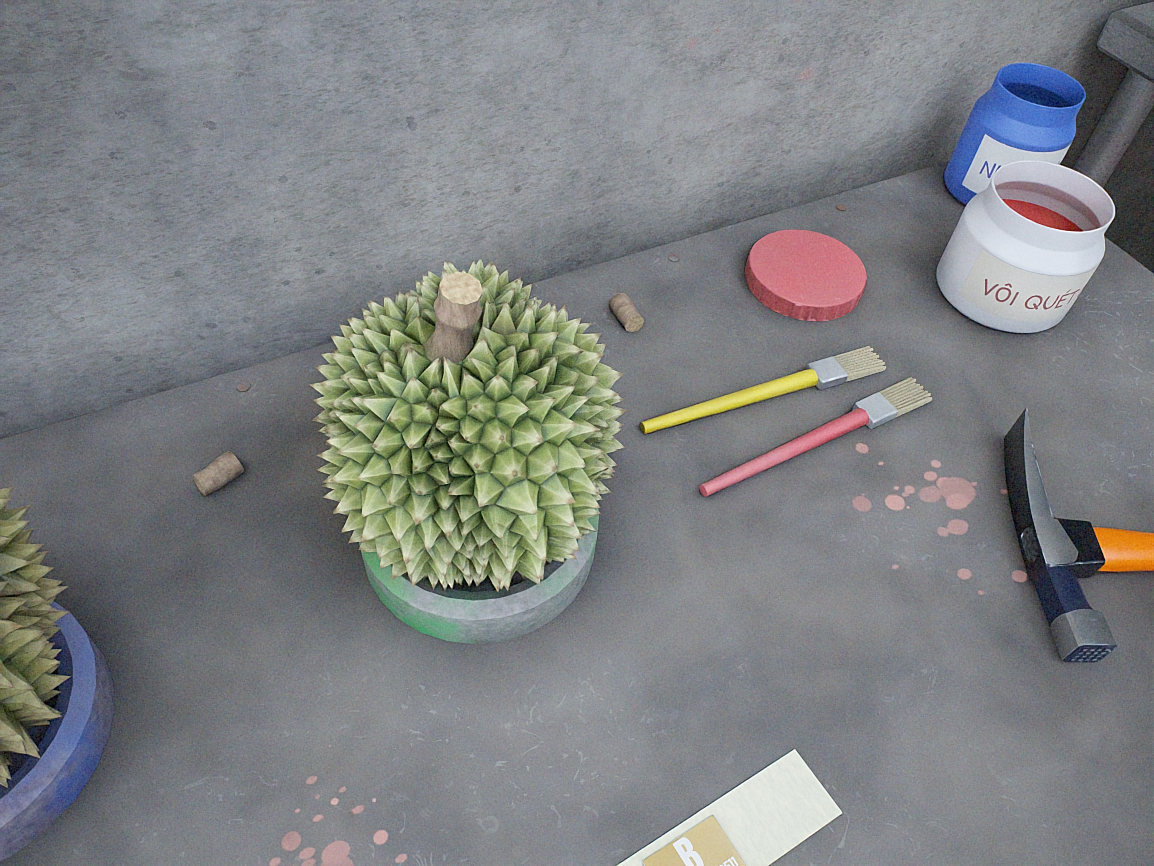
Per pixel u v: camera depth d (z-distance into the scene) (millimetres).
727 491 619
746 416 664
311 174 612
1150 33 846
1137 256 1366
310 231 644
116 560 556
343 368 451
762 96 757
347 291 699
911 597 575
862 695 530
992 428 672
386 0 550
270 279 657
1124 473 652
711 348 708
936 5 776
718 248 787
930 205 848
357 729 499
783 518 608
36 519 571
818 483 629
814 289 734
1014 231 685
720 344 711
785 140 810
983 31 829
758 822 479
